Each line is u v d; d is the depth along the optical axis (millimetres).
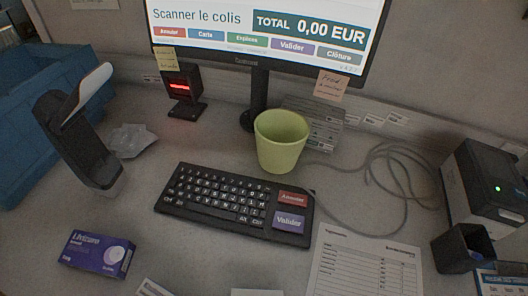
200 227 392
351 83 346
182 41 374
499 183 332
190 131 558
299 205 411
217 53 375
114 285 311
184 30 360
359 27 288
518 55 343
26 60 502
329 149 516
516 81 378
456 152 445
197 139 540
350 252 370
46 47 470
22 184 386
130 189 435
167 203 404
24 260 313
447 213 420
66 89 422
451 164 454
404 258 361
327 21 295
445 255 329
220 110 621
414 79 470
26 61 503
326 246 377
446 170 468
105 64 235
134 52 637
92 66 472
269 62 362
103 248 320
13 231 345
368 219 415
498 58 365
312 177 479
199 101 646
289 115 467
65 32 638
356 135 579
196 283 327
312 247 376
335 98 371
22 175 354
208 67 587
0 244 324
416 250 371
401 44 426
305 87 551
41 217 373
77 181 437
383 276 341
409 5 368
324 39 313
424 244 379
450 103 477
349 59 322
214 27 344
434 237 388
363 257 364
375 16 272
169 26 361
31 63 518
